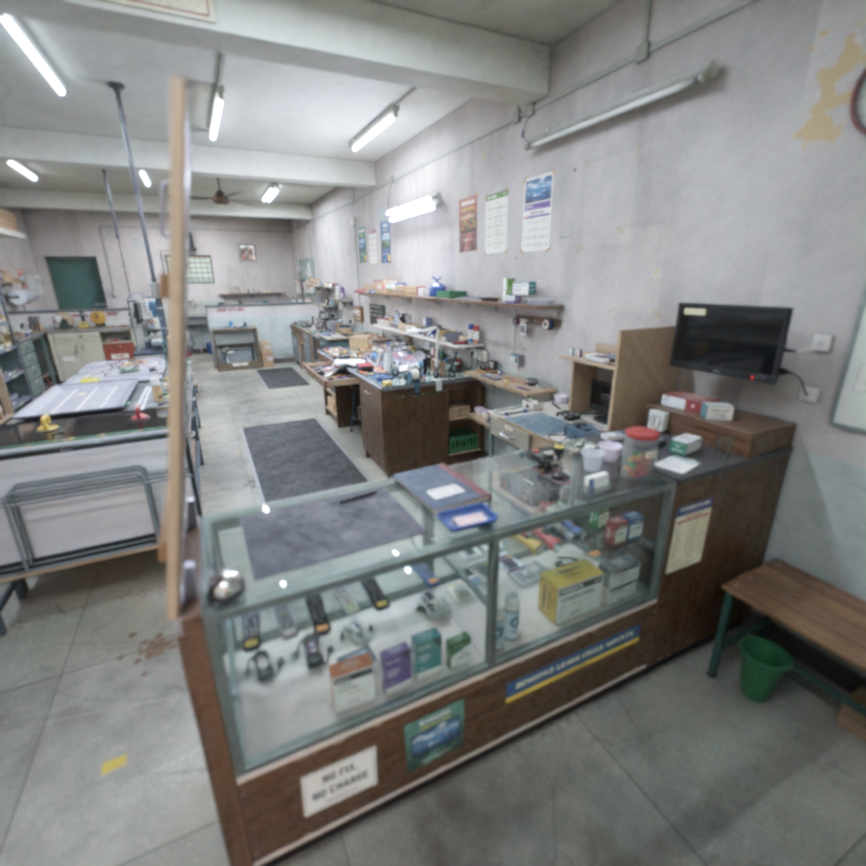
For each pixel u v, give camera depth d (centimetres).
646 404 227.1
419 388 370.9
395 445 375.8
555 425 258.5
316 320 879.8
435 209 432.5
